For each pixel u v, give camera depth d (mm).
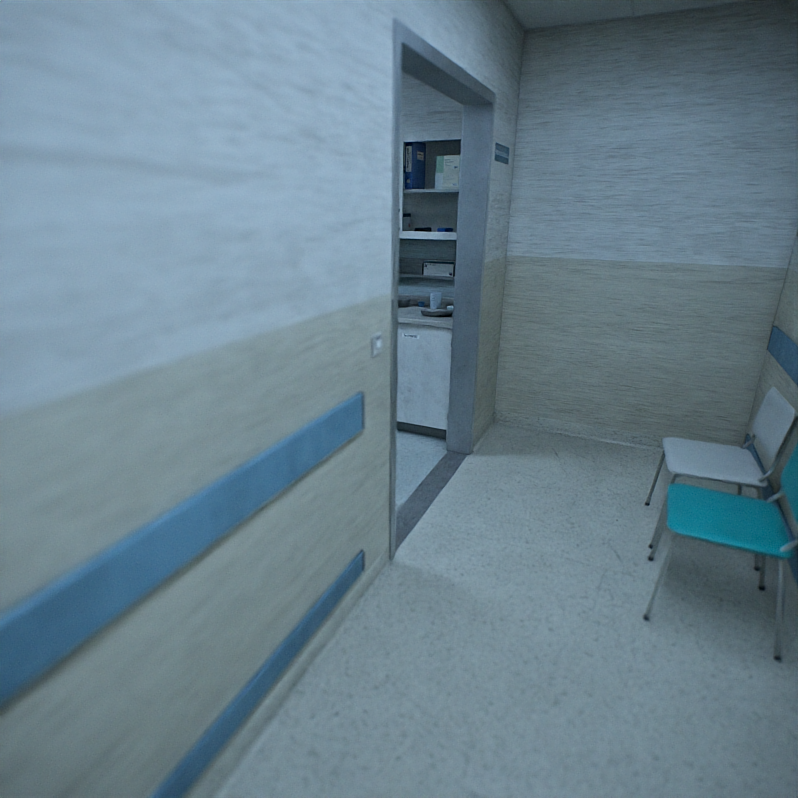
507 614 2252
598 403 3892
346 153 1677
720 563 2589
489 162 3086
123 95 963
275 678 1730
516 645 2093
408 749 1687
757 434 2631
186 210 1133
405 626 2183
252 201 1316
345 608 2183
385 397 2241
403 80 3780
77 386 966
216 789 1544
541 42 3358
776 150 3036
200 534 1292
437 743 1707
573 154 3472
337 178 1651
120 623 1137
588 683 1928
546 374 3989
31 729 984
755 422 2701
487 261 3396
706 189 3230
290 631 1805
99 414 1015
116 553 1073
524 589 2401
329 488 1907
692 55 3065
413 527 2858
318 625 1955
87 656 1073
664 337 3575
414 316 3767
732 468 2566
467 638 2125
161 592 1232
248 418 1428
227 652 1499
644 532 2833
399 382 3903
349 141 1683
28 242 852
